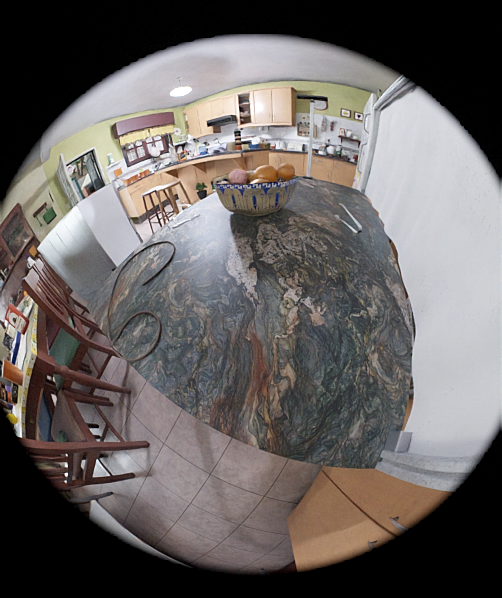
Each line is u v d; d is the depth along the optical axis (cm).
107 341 96.2
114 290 28.5
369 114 34.1
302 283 26.1
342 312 22.6
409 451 7.2
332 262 29.0
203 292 26.1
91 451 19.9
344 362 18.3
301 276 27.1
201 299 25.3
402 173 23.4
